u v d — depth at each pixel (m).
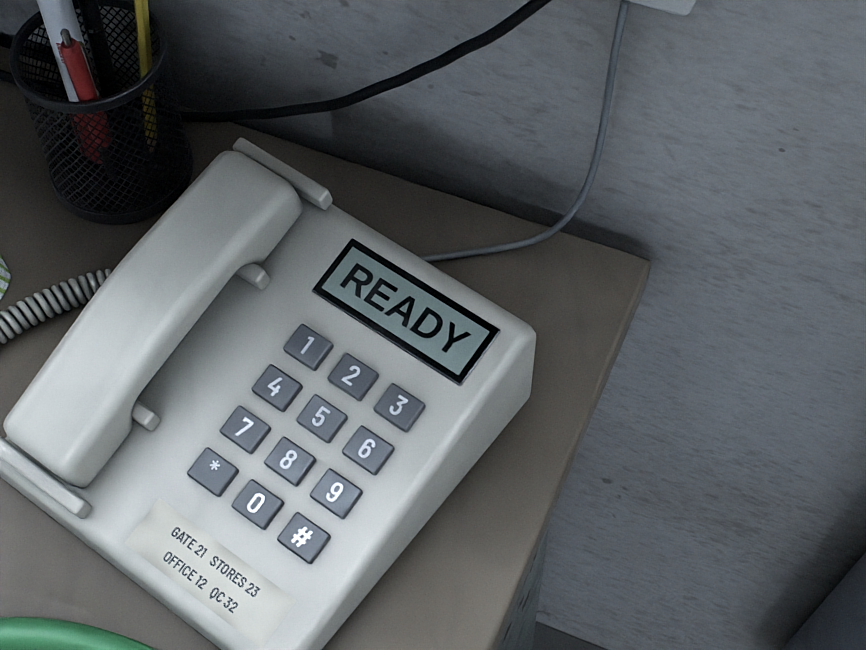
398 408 0.640
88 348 0.640
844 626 0.877
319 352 0.657
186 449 0.652
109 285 0.648
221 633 0.616
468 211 0.783
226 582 0.624
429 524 0.673
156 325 0.636
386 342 0.658
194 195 0.665
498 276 0.757
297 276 0.679
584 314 0.743
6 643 0.626
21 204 0.786
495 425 0.676
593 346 0.731
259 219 0.657
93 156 0.790
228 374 0.664
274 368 0.657
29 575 0.658
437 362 0.649
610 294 0.750
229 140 0.813
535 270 0.759
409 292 0.665
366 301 0.667
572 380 0.719
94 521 0.646
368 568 0.624
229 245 0.651
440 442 0.635
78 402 0.633
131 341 0.636
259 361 0.664
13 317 0.735
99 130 0.715
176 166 0.798
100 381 0.633
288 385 0.653
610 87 0.671
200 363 0.669
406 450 0.636
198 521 0.638
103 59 0.756
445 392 0.644
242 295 0.679
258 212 0.658
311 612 0.613
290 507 0.634
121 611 0.648
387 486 0.630
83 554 0.664
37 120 0.763
